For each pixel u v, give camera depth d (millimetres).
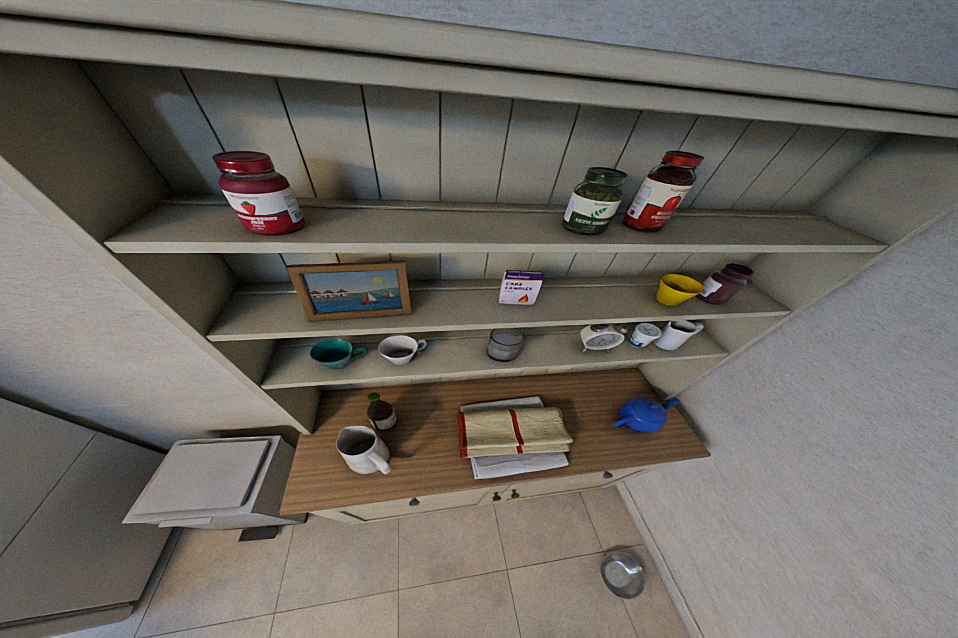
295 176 489
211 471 1084
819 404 805
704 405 1141
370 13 223
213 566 1318
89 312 690
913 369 645
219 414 1186
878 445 704
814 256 697
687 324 869
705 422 1143
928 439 633
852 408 743
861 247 578
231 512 1018
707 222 593
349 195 526
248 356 654
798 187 645
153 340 794
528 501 1619
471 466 935
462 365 784
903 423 665
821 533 822
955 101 334
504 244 454
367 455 784
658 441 1053
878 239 599
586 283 760
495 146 494
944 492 618
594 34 419
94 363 837
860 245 574
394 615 1253
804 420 840
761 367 937
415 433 999
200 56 239
